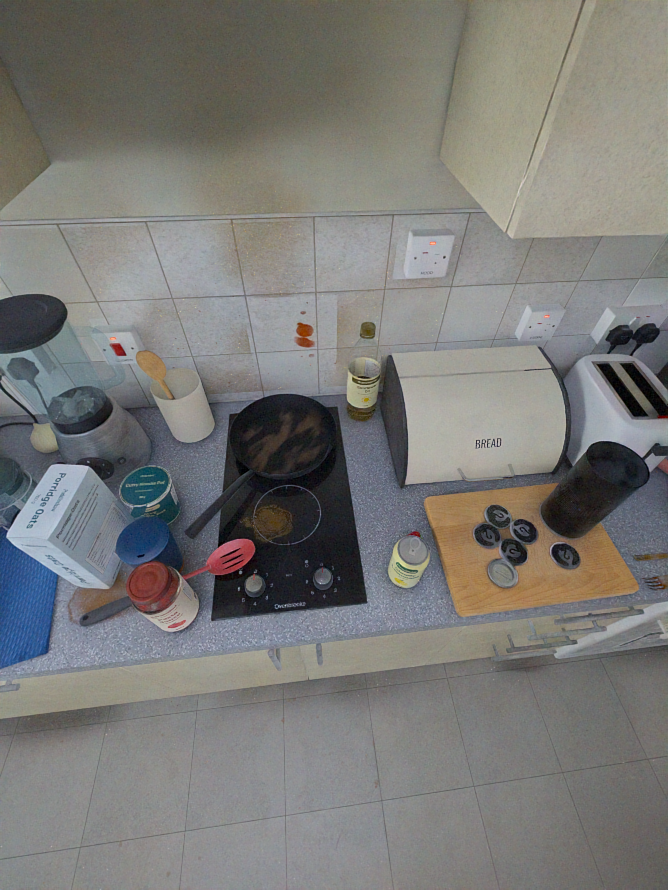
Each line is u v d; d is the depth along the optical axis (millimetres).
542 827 1191
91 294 790
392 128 637
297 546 792
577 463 711
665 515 857
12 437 966
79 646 674
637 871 1135
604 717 1370
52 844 1150
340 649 971
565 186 430
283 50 553
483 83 505
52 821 1181
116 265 752
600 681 1440
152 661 681
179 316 850
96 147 613
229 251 755
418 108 620
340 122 623
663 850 1163
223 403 1054
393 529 825
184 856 1139
